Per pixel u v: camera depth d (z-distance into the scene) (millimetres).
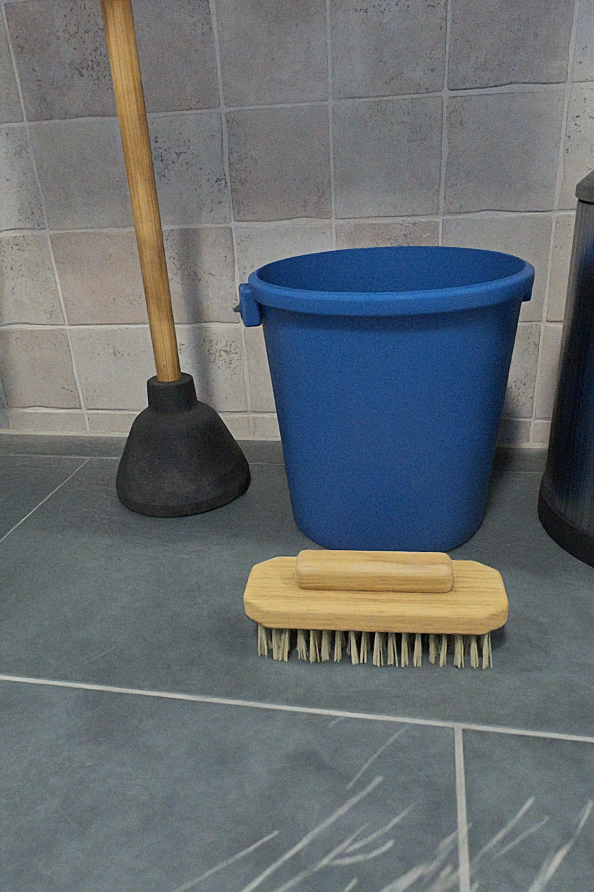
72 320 748
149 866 312
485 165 605
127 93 512
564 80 566
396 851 312
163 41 610
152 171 544
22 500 660
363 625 409
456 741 369
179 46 609
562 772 346
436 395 456
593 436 478
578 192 462
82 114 651
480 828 320
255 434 767
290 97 610
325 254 599
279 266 566
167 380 612
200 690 412
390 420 463
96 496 658
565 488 519
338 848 315
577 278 472
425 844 314
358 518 512
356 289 618
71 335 756
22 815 340
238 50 602
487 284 431
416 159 613
